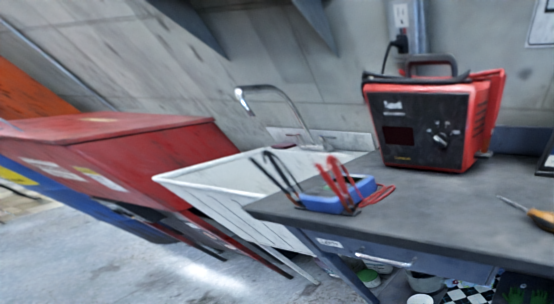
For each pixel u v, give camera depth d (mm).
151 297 1307
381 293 1072
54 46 756
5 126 685
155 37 626
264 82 652
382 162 571
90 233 1830
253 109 752
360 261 1526
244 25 535
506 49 440
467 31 433
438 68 500
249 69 630
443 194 425
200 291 1338
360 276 1259
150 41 641
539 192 426
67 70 840
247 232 797
